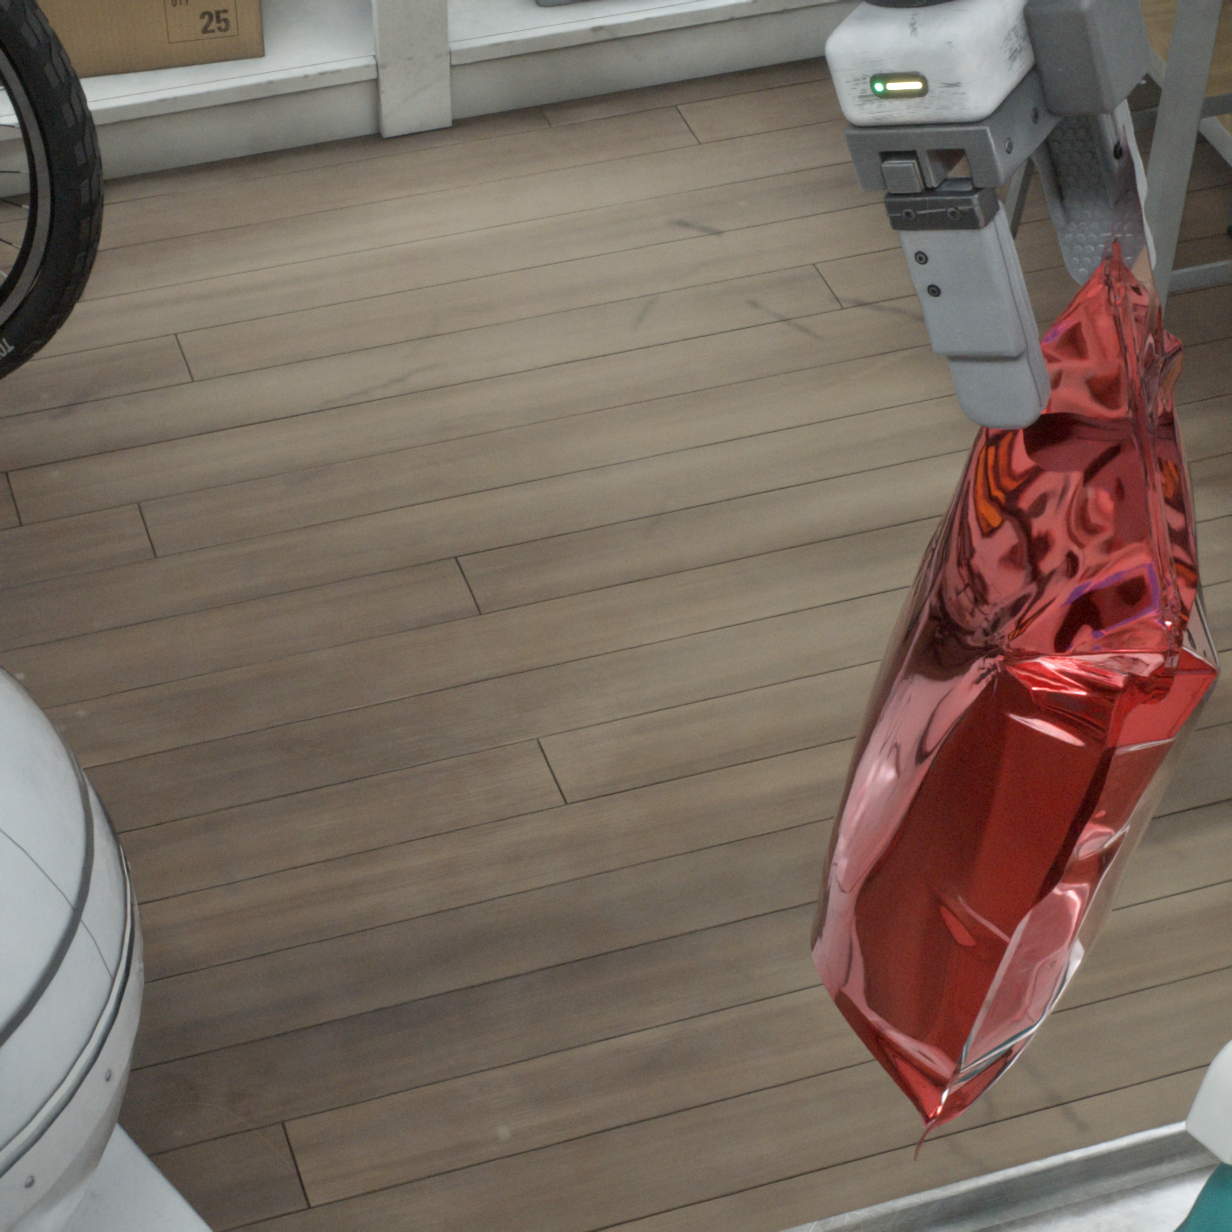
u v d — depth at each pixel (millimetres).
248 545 2860
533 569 2835
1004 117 837
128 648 2747
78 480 2934
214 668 2726
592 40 3421
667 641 2758
